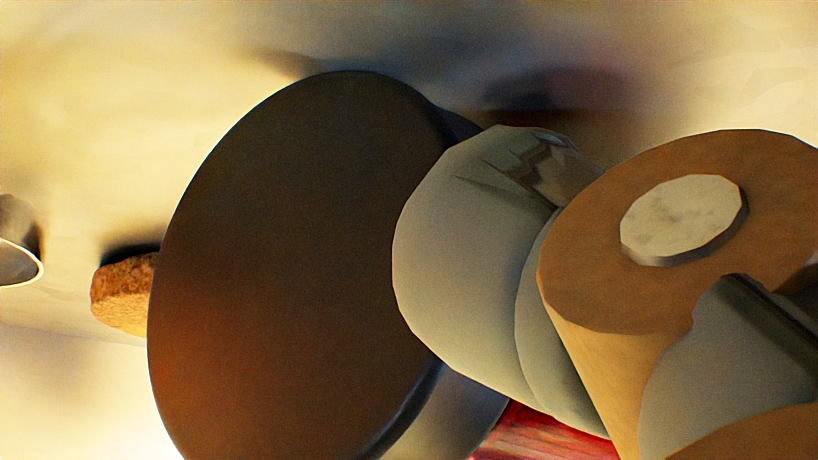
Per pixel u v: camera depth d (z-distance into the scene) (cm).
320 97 20.1
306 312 18.8
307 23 19.1
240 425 19.1
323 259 18.8
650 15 17.9
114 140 24.3
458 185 7.2
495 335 6.7
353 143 19.2
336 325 18.3
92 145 24.7
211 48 20.1
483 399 18.0
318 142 19.7
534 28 18.6
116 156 25.2
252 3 18.6
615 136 22.3
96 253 32.0
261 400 18.9
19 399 41.9
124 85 21.8
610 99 20.8
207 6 18.8
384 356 17.6
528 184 7.0
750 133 6.2
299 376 18.5
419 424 17.4
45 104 22.8
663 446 5.3
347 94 19.7
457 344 7.1
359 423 17.6
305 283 18.9
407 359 17.3
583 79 20.2
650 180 6.3
